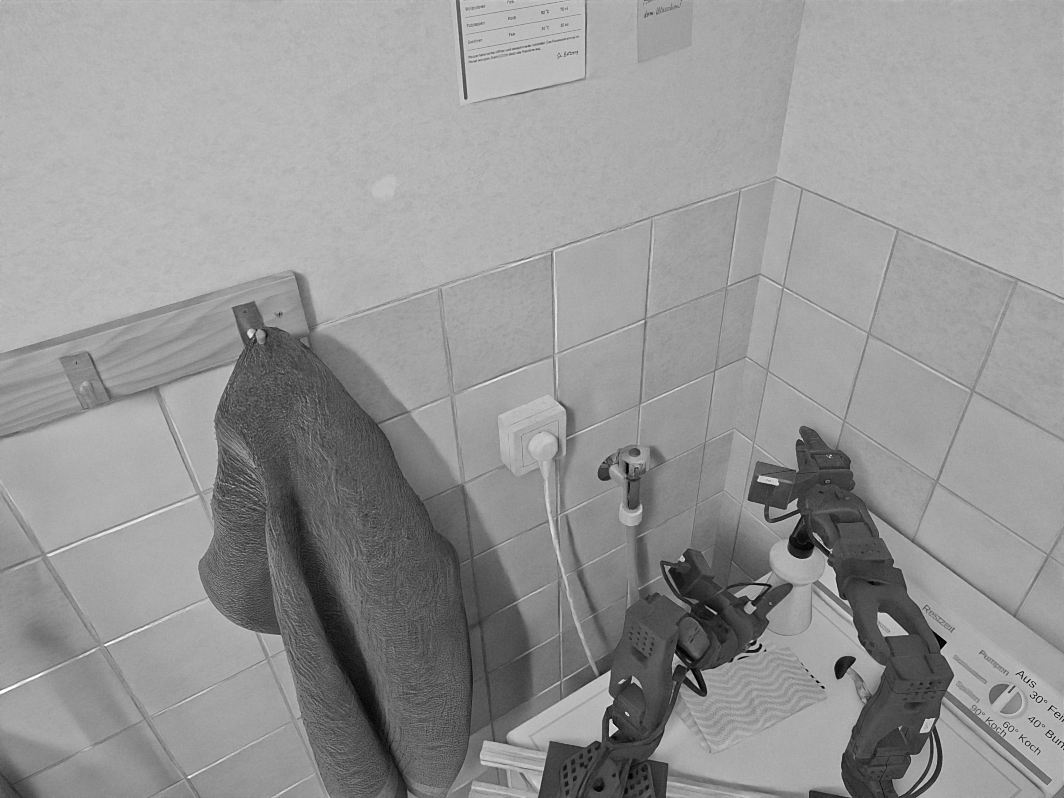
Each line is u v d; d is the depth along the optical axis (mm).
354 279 795
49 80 572
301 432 743
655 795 843
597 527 1265
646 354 1105
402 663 906
